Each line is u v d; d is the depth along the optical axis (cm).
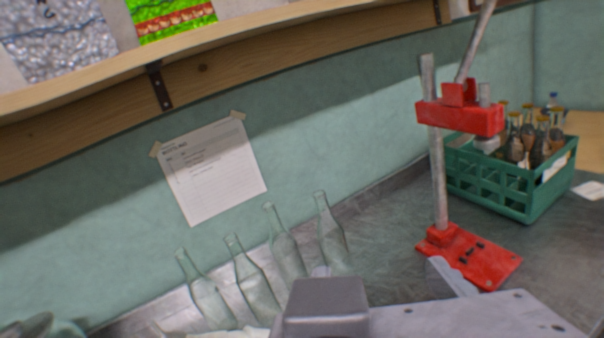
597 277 46.8
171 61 51.6
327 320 10.1
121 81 51.4
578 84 108.8
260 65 64.4
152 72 52.3
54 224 53.8
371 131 85.1
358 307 10.4
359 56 77.0
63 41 36.1
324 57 72.5
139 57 34.6
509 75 113.2
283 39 65.1
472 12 93.5
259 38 62.6
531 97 127.0
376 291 61.0
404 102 88.3
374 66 80.0
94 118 51.8
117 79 42.7
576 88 110.0
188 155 63.7
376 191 89.6
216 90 61.6
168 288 69.1
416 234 73.1
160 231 65.0
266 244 76.9
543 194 61.2
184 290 69.4
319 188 81.9
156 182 62.0
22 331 44.5
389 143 89.5
